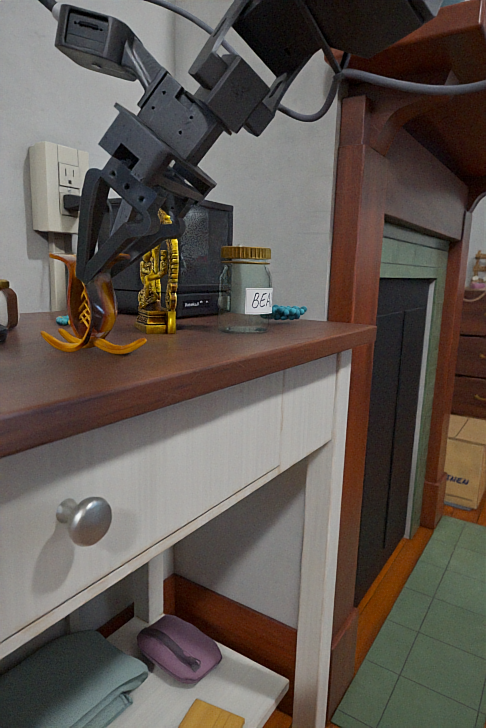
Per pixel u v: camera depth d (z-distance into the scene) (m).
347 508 0.887
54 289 0.731
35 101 0.679
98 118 0.769
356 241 0.768
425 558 1.462
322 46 0.298
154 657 0.805
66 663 0.749
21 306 0.701
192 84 0.878
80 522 0.274
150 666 0.817
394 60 0.675
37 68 0.676
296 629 0.923
